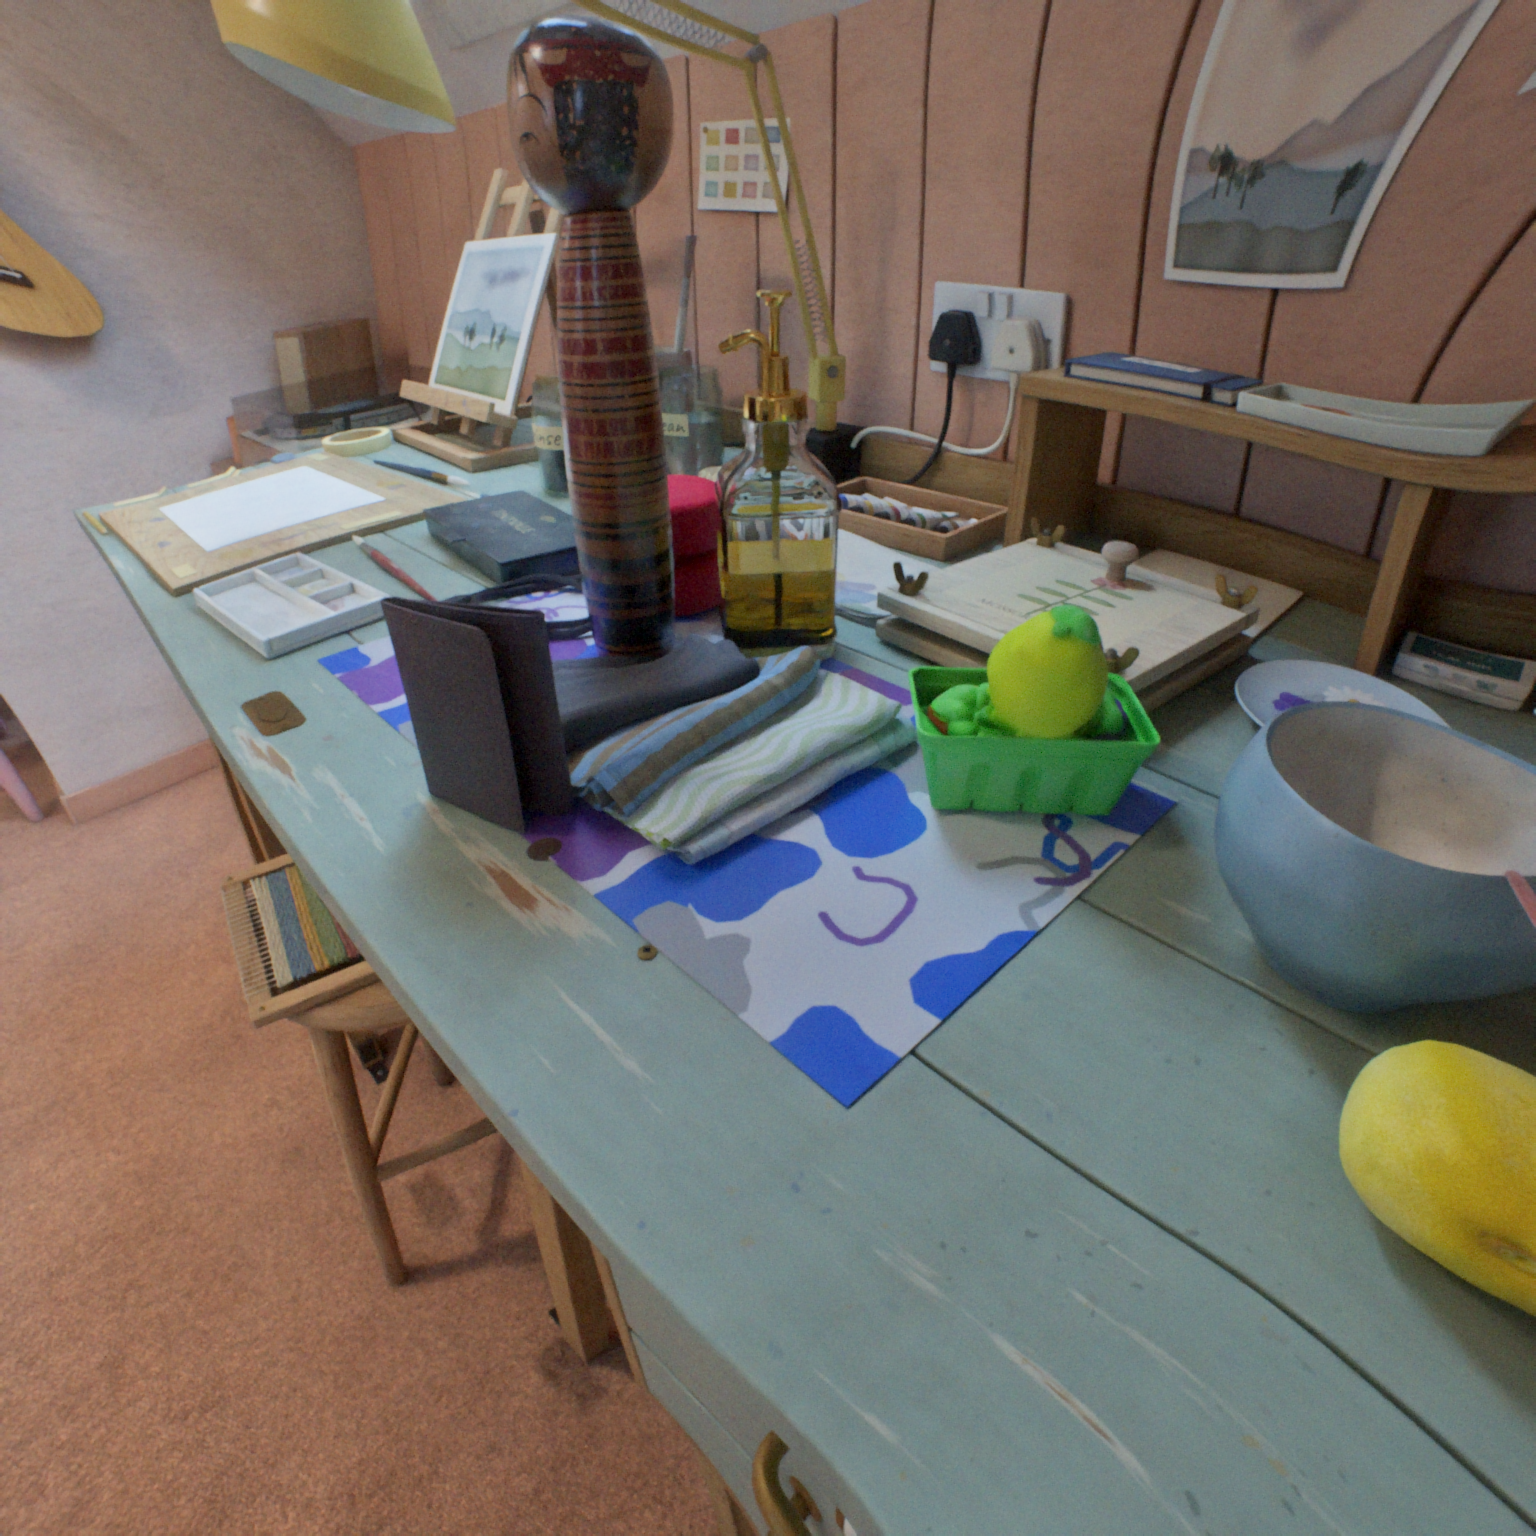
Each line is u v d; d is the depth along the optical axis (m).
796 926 0.367
